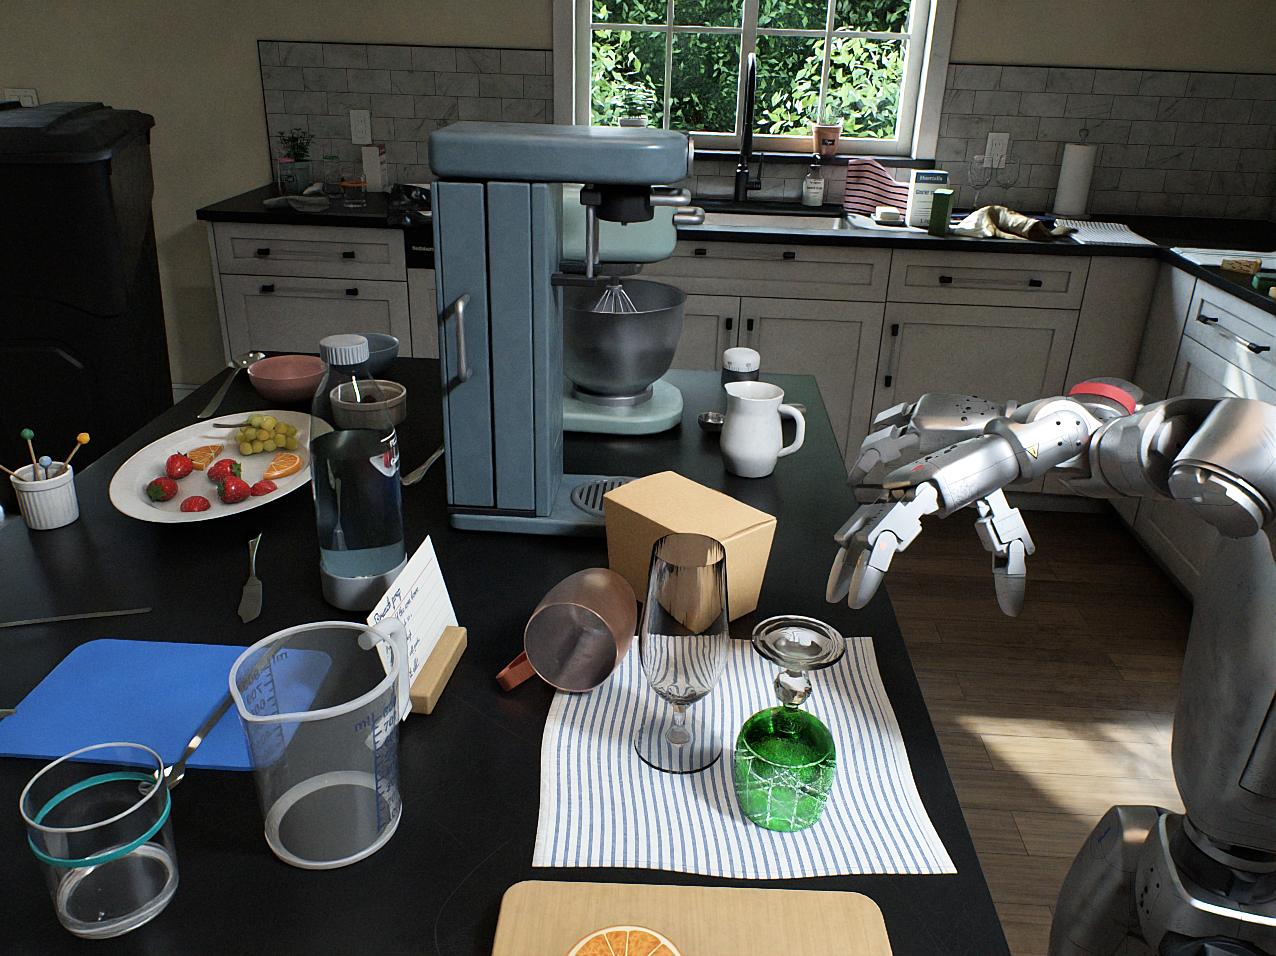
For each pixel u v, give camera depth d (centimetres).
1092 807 210.9
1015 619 278.7
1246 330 254.3
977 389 320.1
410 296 317.0
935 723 235.2
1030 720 237.4
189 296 384.4
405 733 84.1
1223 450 60.6
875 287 308.2
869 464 102.3
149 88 354.4
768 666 94.4
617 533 103.3
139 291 312.1
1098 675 255.1
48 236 276.4
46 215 273.4
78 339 294.1
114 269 287.9
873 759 82.6
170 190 368.5
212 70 350.9
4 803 75.3
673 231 140.7
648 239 139.0
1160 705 244.3
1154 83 336.0
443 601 95.3
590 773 80.1
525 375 108.9
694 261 308.6
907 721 87.6
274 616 99.9
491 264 104.2
